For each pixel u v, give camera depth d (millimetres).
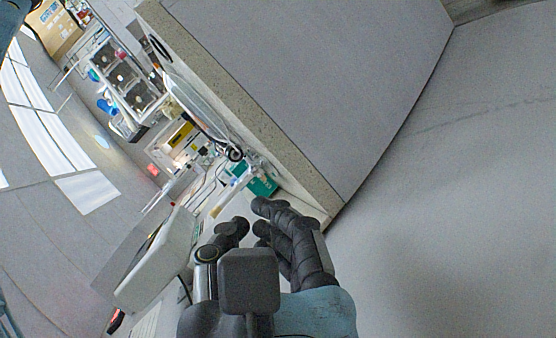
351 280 237
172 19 248
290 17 302
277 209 194
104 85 3272
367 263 239
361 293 211
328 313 86
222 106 299
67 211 1466
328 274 115
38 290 639
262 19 288
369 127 360
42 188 1292
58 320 624
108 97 3589
